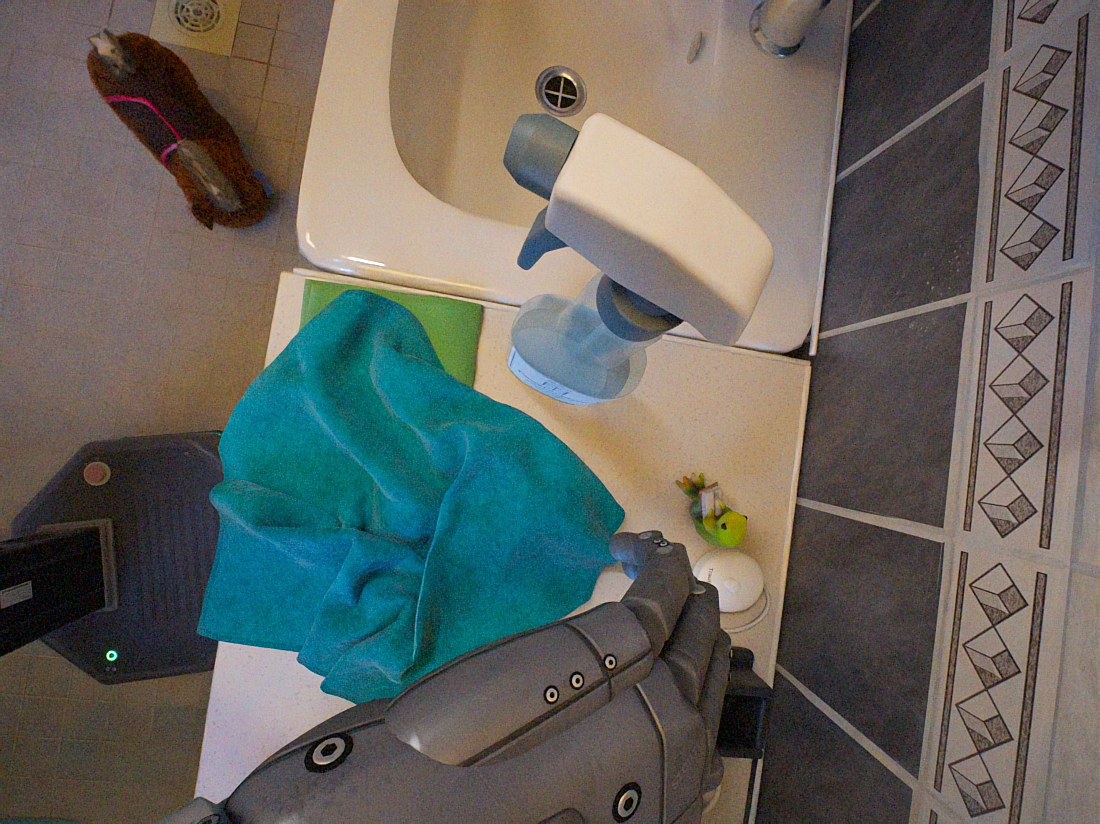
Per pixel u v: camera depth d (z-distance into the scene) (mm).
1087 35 227
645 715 100
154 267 1092
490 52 495
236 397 1114
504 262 357
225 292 1116
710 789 156
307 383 302
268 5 1147
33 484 1041
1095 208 216
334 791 73
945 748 246
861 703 302
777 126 397
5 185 1046
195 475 871
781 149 397
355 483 334
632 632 105
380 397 332
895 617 288
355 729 85
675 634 130
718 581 365
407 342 333
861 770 294
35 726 1029
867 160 371
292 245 1142
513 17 502
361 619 327
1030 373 234
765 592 382
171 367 1093
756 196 392
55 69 1068
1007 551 233
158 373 1088
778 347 392
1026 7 259
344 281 341
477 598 345
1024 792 209
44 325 1053
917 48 334
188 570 865
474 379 355
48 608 717
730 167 389
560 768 89
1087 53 226
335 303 317
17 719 1024
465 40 486
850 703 311
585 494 343
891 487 305
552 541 335
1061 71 237
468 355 346
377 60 346
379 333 331
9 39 1053
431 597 318
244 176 989
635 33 521
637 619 108
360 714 89
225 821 70
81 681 1046
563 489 337
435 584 320
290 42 1153
